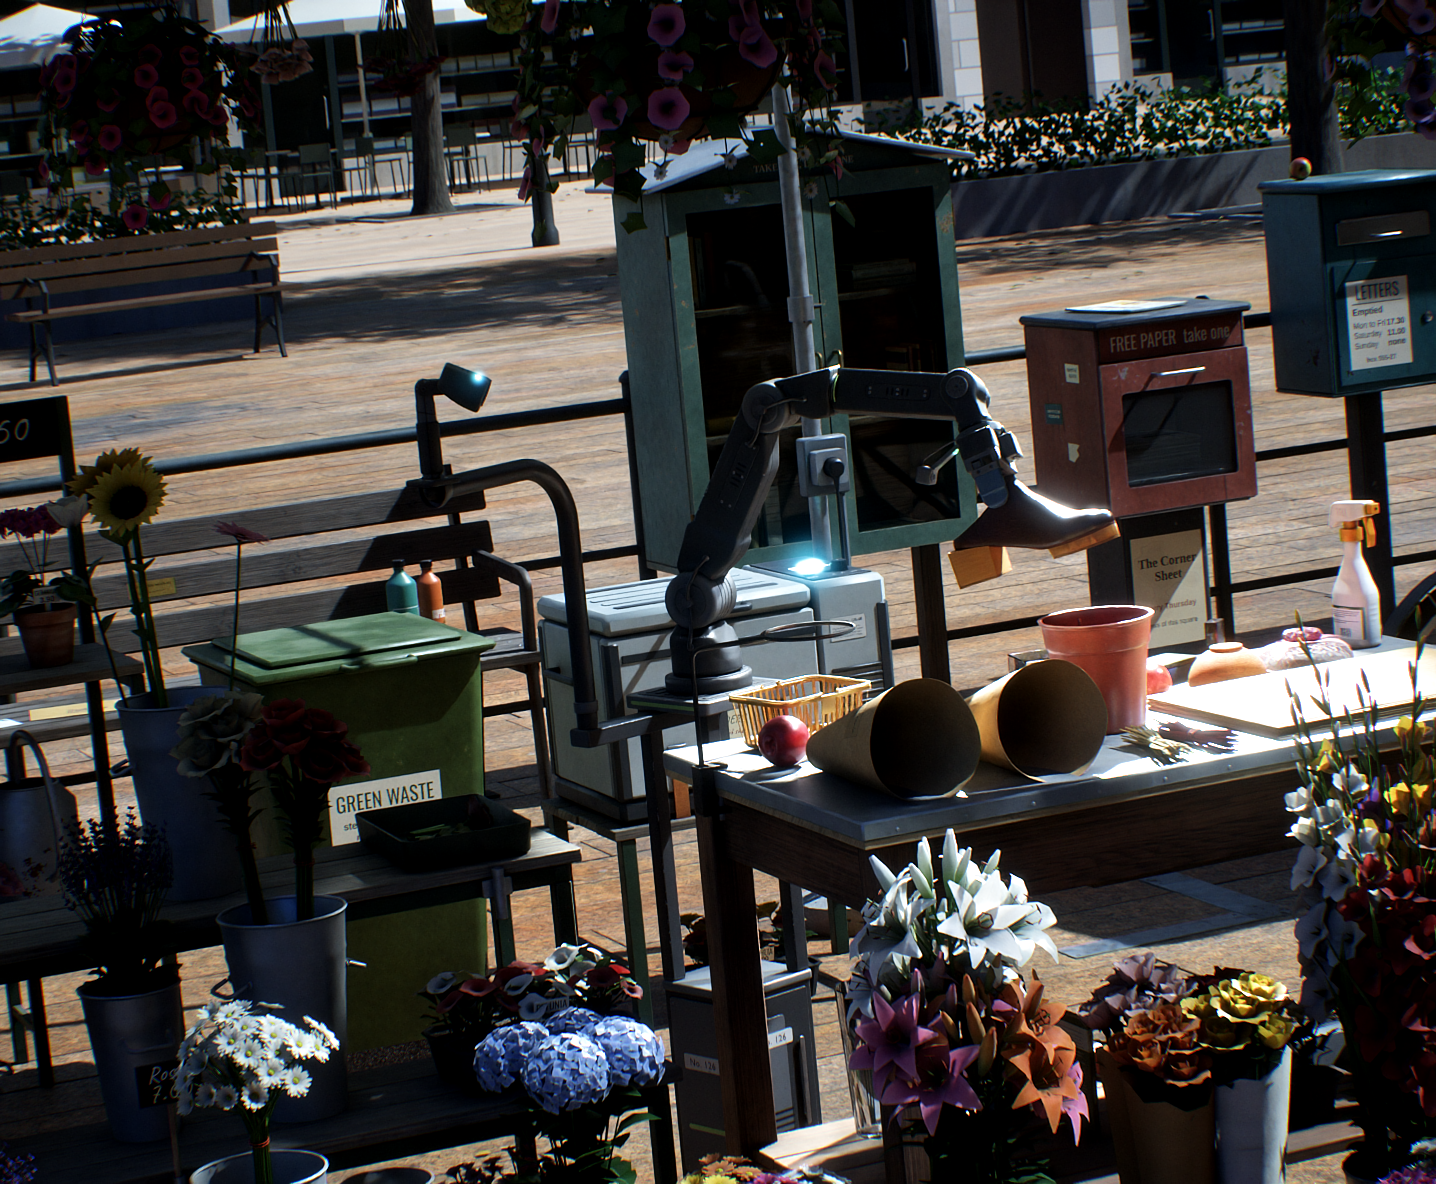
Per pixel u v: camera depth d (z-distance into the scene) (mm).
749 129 9996
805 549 9855
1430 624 8256
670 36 4584
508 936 5626
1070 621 5488
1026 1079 4755
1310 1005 5089
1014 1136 5530
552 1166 4890
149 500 5086
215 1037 4579
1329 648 5899
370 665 7029
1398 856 4958
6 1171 4590
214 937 5172
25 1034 7664
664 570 9964
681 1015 5950
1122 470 10154
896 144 9801
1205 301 10377
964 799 5049
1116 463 10145
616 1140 4879
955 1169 4778
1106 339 10112
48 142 7090
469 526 9780
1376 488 10743
